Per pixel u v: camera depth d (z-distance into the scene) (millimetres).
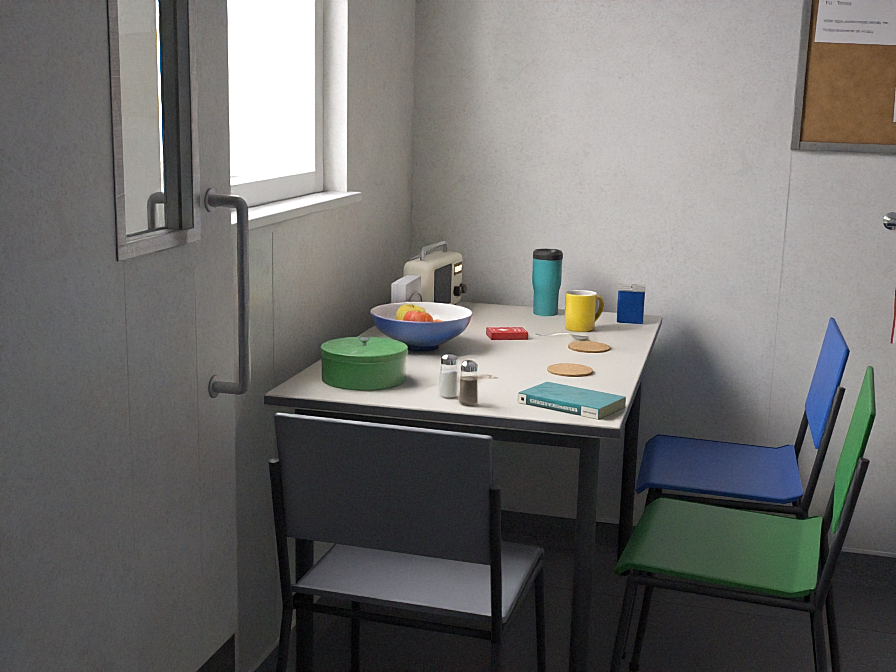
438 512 1897
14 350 1331
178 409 1729
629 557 2248
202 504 1833
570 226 3230
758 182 3072
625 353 2671
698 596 3104
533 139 3208
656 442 2981
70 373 1445
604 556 3354
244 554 2387
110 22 1464
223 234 1829
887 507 3154
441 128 3271
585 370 2475
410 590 2084
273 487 1959
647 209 3164
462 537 1902
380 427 1868
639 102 3112
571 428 2107
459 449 1840
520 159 3229
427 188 3318
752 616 2993
